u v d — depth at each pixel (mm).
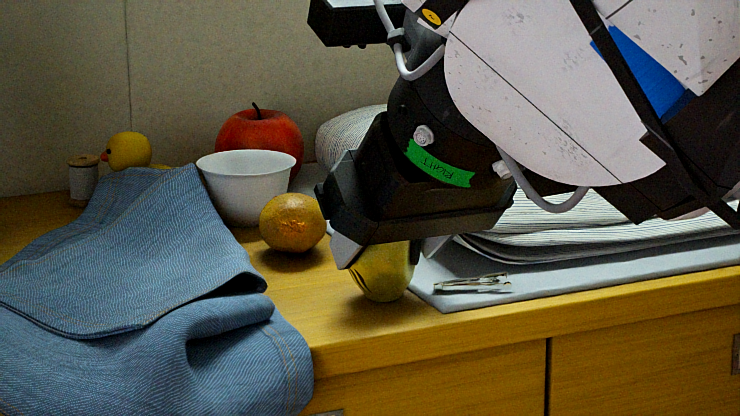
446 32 712
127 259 1051
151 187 1117
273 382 886
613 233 1070
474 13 502
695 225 1092
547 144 532
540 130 528
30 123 1234
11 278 1011
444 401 977
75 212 1189
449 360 971
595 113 506
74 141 1253
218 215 1106
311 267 1057
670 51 457
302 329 943
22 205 1208
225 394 867
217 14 1277
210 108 1296
